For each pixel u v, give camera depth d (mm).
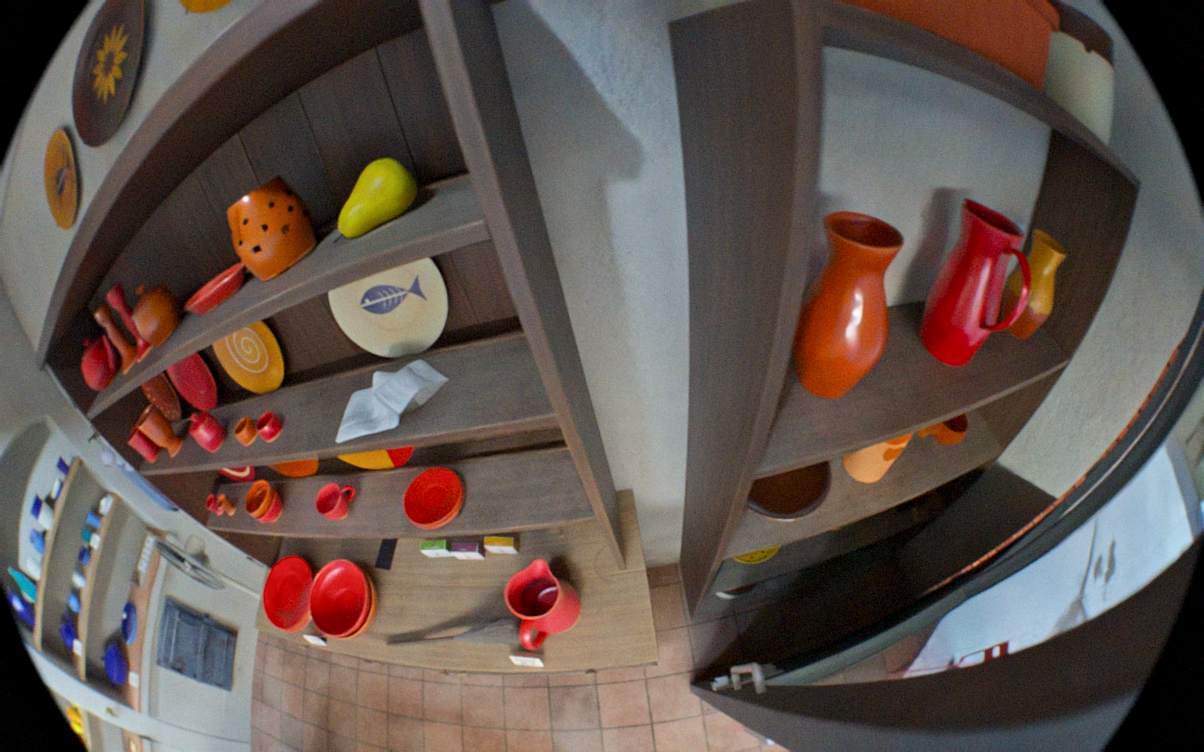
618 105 422
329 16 148
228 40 106
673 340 719
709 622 1486
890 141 439
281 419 555
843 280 427
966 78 201
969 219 391
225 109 196
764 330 342
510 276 325
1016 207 484
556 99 410
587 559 974
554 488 743
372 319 571
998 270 387
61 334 243
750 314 371
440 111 387
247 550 907
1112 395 322
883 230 409
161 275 423
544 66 377
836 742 119
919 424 487
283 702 1207
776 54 177
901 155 454
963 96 343
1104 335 342
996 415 764
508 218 288
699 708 1211
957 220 533
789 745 185
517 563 991
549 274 480
